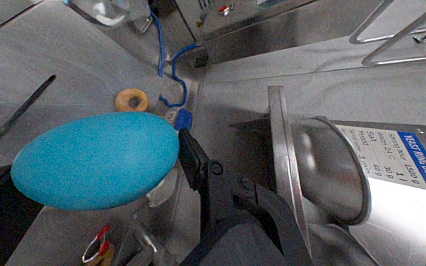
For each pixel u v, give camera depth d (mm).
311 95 403
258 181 367
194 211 418
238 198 56
